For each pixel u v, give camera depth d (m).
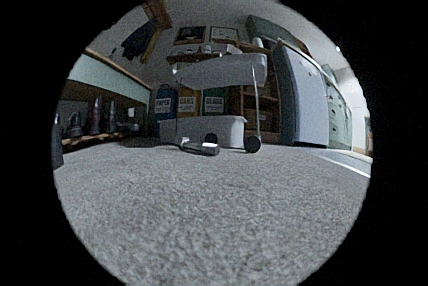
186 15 0.552
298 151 0.352
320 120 0.477
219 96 0.755
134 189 0.081
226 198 0.086
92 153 0.172
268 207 0.068
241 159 0.223
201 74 0.395
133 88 0.496
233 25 0.767
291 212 0.054
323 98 0.444
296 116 0.506
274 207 0.066
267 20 0.453
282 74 0.524
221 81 0.465
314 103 0.454
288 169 0.151
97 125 0.270
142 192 0.080
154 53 0.845
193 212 0.066
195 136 0.401
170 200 0.077
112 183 0.078
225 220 0.059
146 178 0.110
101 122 0.351
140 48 0.495
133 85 0.485
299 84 0.431
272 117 0.721
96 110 0.244
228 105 1.028
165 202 0.073
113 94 0.358
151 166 0.153
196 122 0.390
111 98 0.398
